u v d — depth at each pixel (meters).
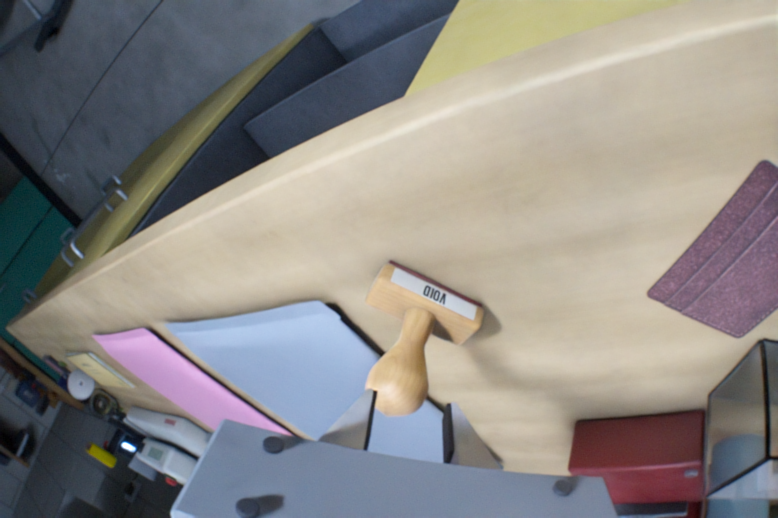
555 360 0.293
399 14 0.929
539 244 0.221
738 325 0.207
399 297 0.260
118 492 1.438
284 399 0.473
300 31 0.987
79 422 2.127
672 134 0.152
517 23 0.250
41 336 0.916
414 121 0.193
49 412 2.463
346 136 0.227
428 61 0.287
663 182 0.169
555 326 0.266
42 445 2.341
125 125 1.640
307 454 0.125
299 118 0.749
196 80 1.372
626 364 0.272
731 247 0.175
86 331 0.655
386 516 0.108
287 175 0.242
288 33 1.159
